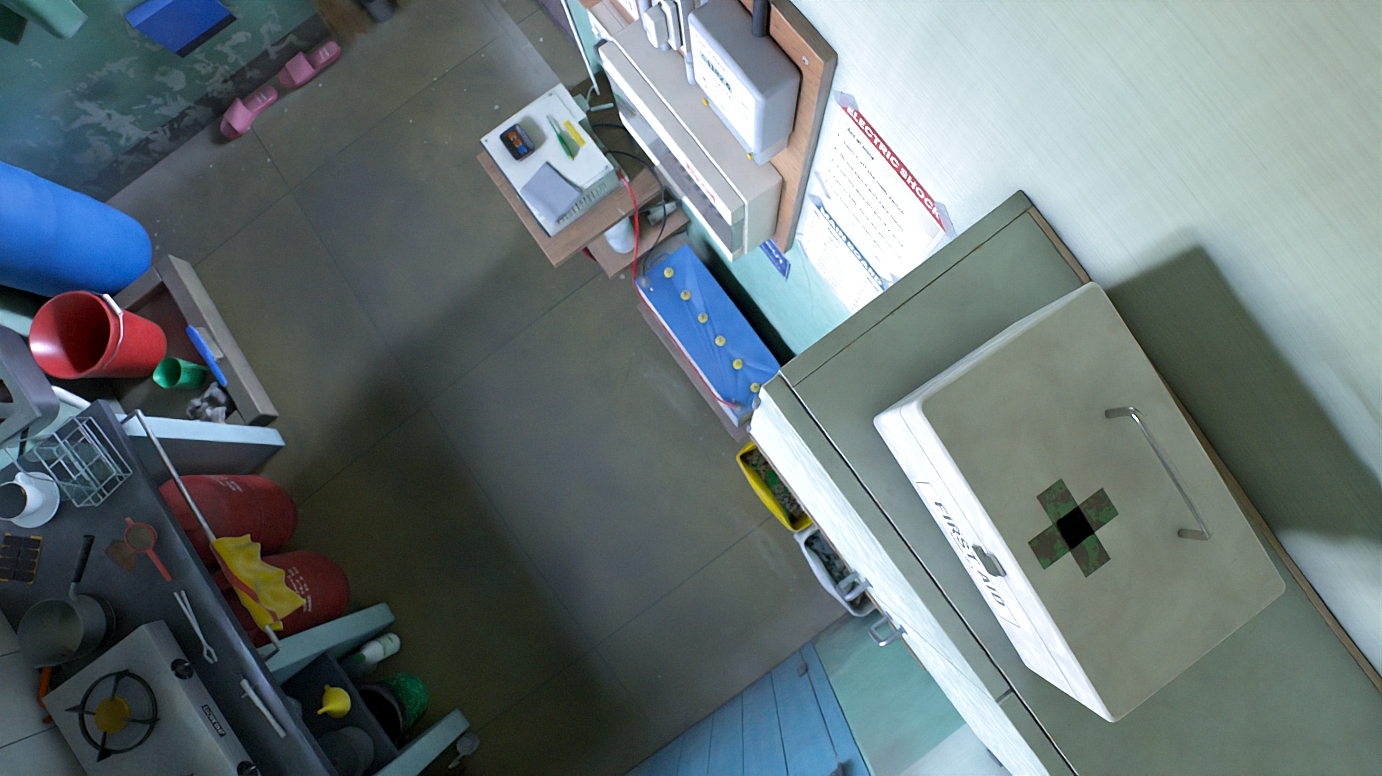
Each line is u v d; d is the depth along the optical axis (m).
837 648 2.101
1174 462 0.418
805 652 2.289
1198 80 0.356
